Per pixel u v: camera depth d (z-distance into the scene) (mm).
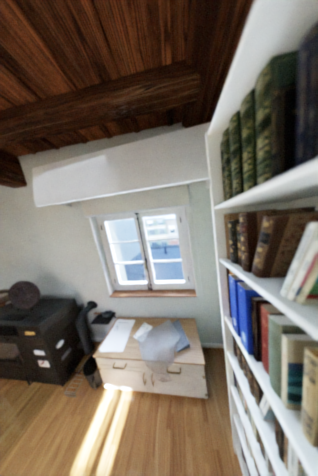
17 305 1056
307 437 201
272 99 169
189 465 616
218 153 381
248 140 238
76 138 916
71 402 885
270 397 256
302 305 180
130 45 476
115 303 1233
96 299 1253
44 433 757
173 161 612
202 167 580
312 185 182
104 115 669
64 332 1028
